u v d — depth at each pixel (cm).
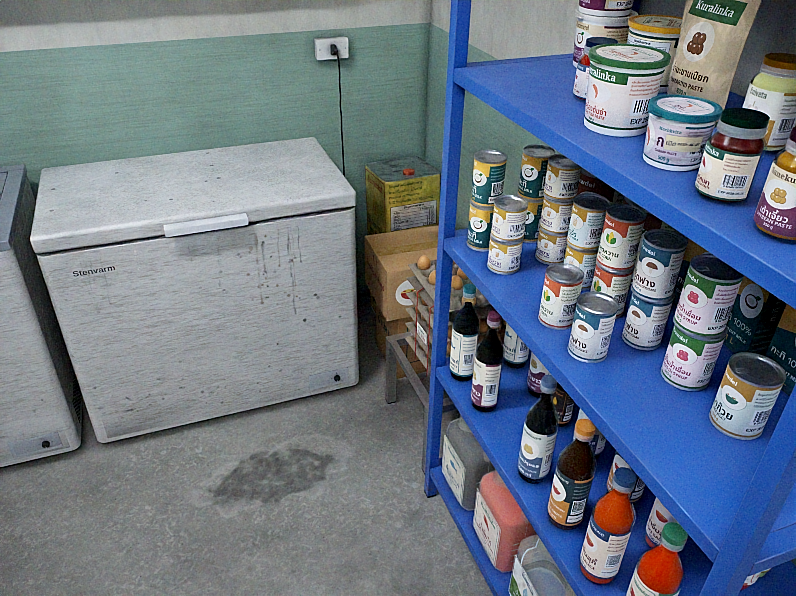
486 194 151.9
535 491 151.7
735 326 126.7
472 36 226.9
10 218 194.4
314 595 189.3
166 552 200.2
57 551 200.1
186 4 225.0
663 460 105.5
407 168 268.1
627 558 137.6
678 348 116.7
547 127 112.6
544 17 185.5
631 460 107.4
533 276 150.5
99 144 238.9
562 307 130.9
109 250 195.0
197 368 227.6
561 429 168.0
